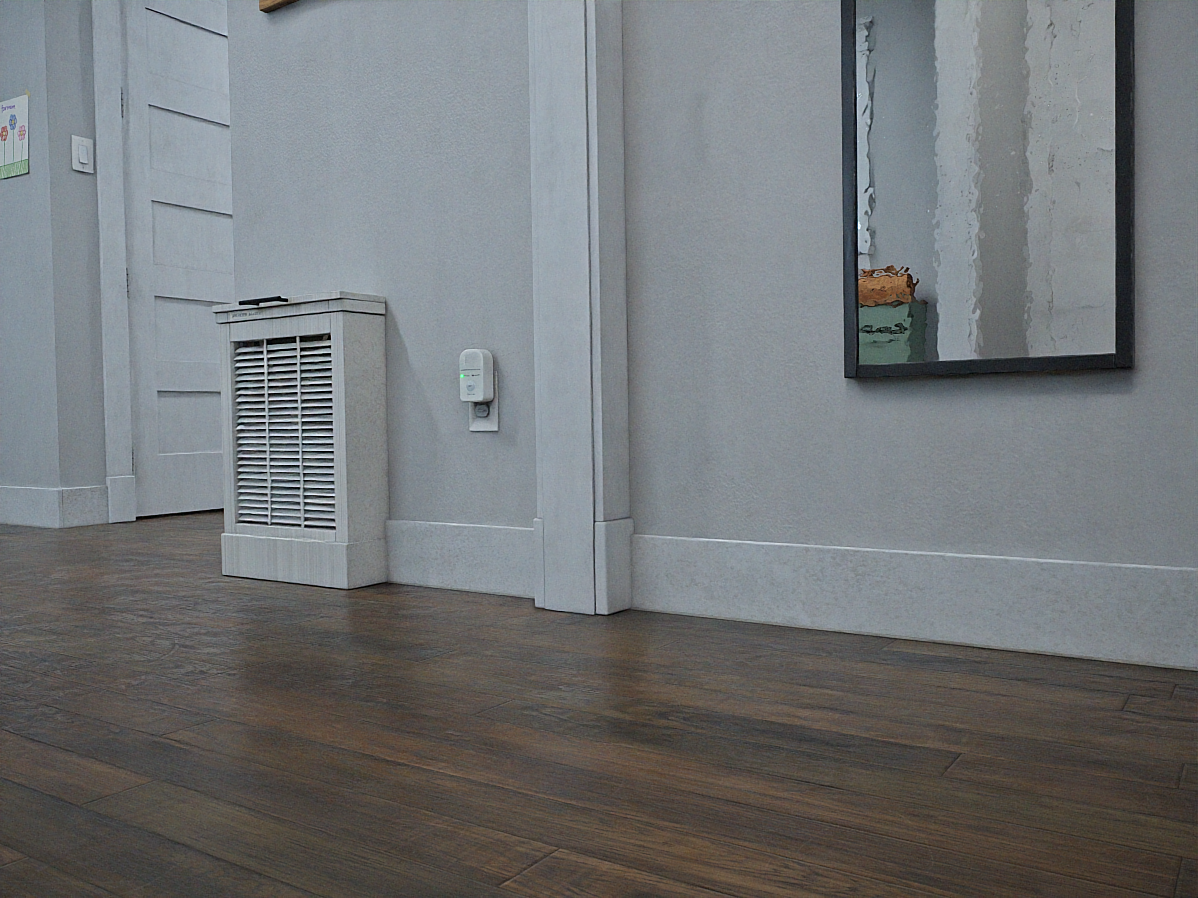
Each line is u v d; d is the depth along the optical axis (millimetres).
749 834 870
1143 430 1428
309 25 2363
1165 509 1416
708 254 1802
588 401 1837
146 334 3854
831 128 1667
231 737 1163
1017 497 1525
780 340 1731
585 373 1838
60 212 3579
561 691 1335
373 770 1045
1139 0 1412
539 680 1392
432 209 2167
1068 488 1485
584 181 1825
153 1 3874
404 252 2218
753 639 1624
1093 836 855
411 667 1477
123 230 3754
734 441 1786
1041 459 1504
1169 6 1392
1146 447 1427
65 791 1000
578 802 949
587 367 1835
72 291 3615
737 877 790
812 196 1690
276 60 2433
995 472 1542
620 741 1125
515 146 2036
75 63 3622
